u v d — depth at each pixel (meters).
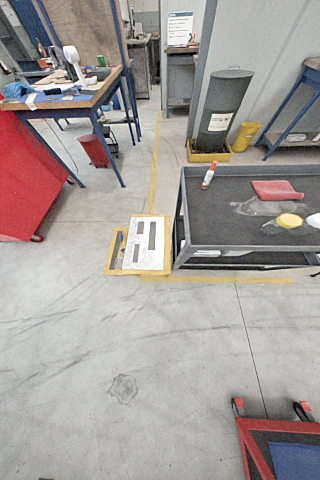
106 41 1.340
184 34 2.062
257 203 0.408
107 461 0.666
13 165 1.040
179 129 2.531
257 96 1.576
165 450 0.677
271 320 0.942
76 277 1.146
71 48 0.843
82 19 1.228
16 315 1.013
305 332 0.901
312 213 0.382
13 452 0.690
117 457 0.671
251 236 0.350
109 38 1.323
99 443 0.695
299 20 1.114
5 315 1.015
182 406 0.750
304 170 0.455
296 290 1.035
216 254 0.630
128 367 0.841
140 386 0.796
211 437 0.692
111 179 1.822
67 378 0.825
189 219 0.386
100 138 1.130
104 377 0.822
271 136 1.850
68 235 1.373
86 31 1.287
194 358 0.852
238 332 0.913
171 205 1.538
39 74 1.919
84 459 0.671
